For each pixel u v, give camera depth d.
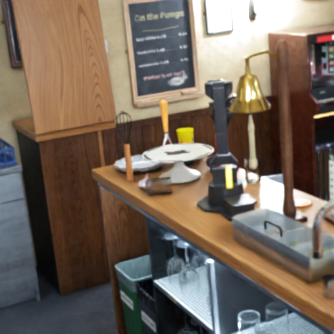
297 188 5.296
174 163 2.835
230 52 5.168
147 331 2.994
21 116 4.567
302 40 4.867
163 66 4.941
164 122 3.165
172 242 2.733
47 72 3.983
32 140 4.192
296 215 2.247
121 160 3.131
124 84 4.844
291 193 2.208
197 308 2.461
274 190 2.581
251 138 2.108
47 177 4.126
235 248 2.070
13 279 4.168
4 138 4.547
